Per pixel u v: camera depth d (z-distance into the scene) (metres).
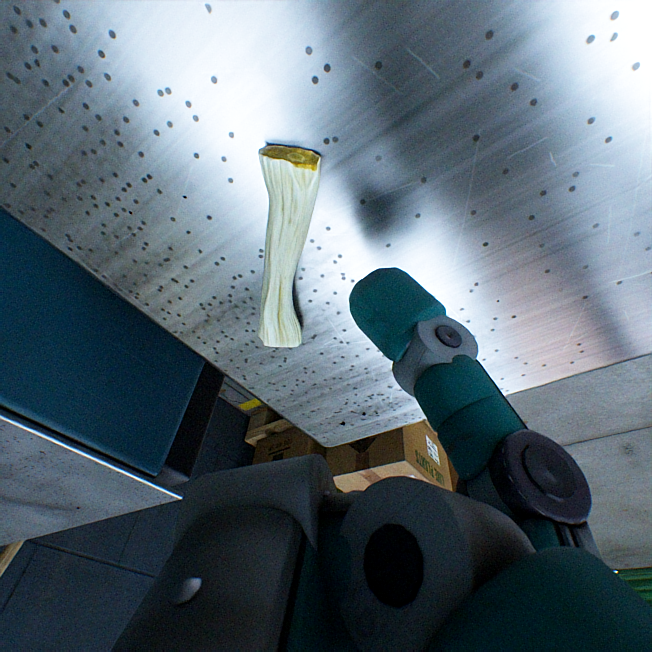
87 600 0.962
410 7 0.065
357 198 0.090
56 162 0.089
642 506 2.122
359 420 0.160
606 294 0.105
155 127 0.082
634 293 0.105
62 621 0.906
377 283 0.081
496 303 0.110
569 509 0.053
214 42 0.071
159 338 0.273
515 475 0.054
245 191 0.091
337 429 0.166
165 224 0.099
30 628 0.854
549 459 0.057
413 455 1.170
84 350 0.224
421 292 0.079
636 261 0.097
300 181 0.082
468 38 0.068
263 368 0.139
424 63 0.071
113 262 0.109
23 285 0.210
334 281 0.108
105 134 0.084
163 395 0.257
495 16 0.065
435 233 0.096
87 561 0.995
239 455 1.576
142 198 0.094
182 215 0.097
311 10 0.066
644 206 0.087
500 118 0.076
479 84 0.073
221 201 0.093
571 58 0.069
